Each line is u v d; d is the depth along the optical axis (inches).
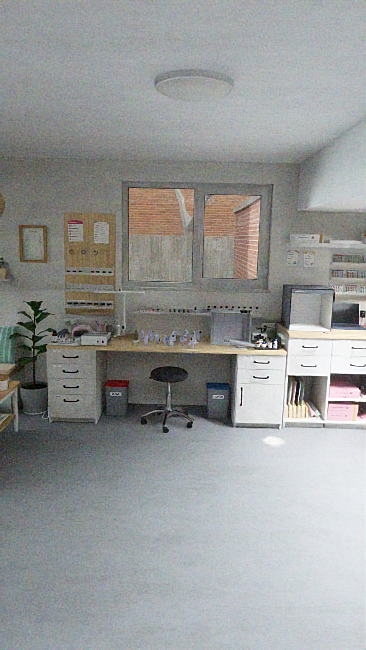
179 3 60.35
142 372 199.58
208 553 106.83
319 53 75.40
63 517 119.13
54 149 166.18
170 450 157.96
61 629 85.32
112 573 99.78
